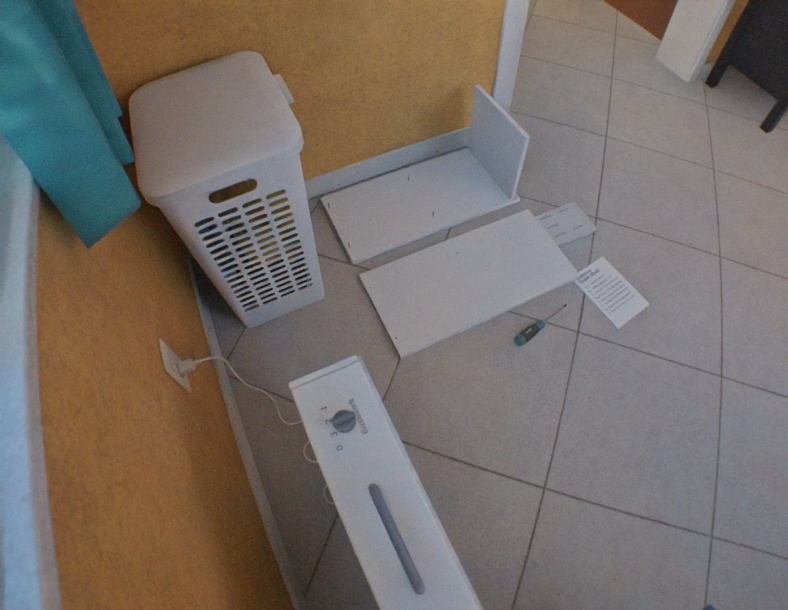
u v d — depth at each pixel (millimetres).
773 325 1287
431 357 1275
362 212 1520
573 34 2142
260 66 997
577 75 1946
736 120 1803
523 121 1773
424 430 1172
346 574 999
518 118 1783
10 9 351
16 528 279
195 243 956
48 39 390
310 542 1037
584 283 1382
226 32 1017
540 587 969
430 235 1488
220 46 1039
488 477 1106
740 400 1171
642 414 1169
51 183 474
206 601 532
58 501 345
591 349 1271
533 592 964
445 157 1644
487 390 1222
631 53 2060
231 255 1038
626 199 1556
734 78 1977
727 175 1623
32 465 304
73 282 542
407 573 510
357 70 1266
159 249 1071
